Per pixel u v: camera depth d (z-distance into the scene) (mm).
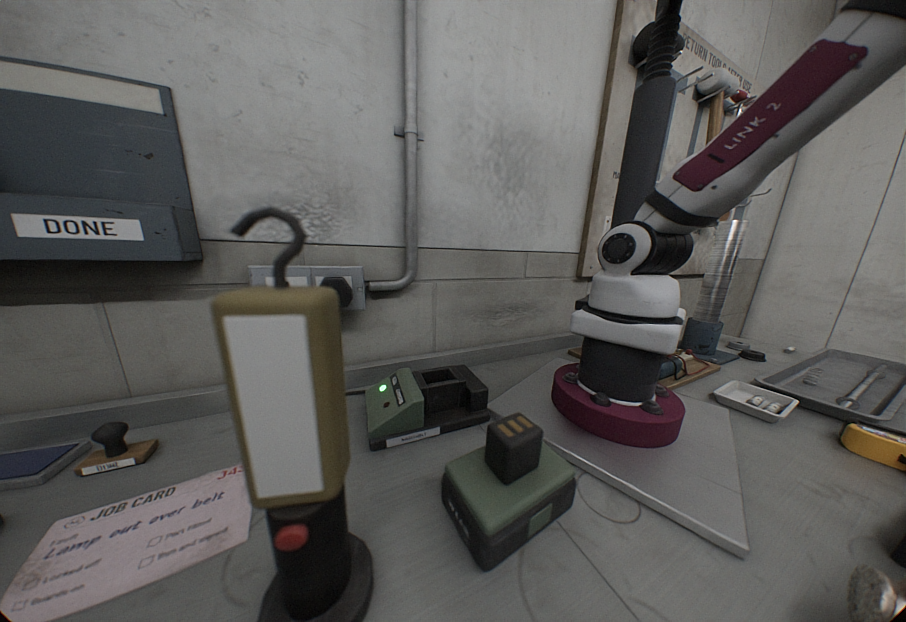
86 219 263
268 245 376
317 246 403
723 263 600
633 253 308
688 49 627
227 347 112
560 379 404
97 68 275
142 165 304
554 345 661
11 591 167
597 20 521
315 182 383
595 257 657
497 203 521
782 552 215
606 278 335
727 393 466
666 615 175
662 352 292
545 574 198
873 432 321
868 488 276
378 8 367
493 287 565
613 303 326
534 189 551
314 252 403
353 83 375
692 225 277
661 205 283
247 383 117
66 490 252
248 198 355
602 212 630
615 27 538
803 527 235
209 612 171
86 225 264
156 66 293
